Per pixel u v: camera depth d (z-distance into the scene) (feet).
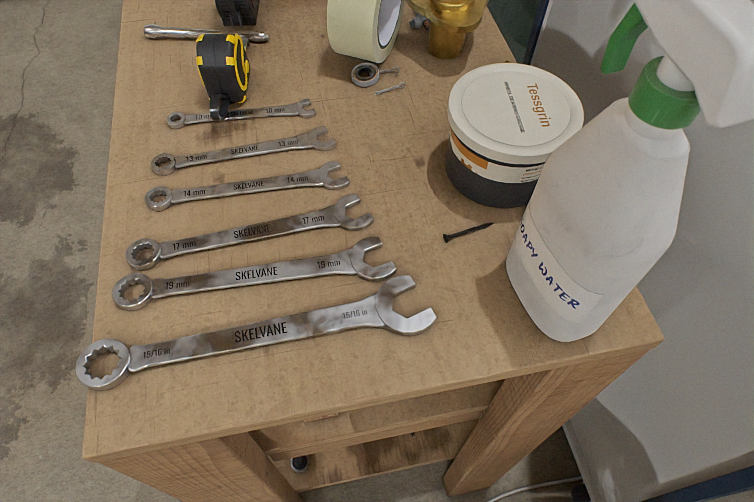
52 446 3.572
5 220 4.580
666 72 0.822
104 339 1.334
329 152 1.729
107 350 1.352
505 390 1.849
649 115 0.863
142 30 2.068
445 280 1.473
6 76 5.590
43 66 5.682
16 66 5.678
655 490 2.478
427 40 2.051
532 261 1.295
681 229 2.005
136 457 1.302
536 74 1.555
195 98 1.862
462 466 2.789
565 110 1.473
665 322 2.194
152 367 1.329
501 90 1.516
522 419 1.869
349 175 1.676
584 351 1.363
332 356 1.349
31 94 5.443
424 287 1.460
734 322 1.822
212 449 1.380
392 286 1.435
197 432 1.244
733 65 0.708
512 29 3.752
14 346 3.956
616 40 0.923
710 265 1.888
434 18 1.806
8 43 5.887
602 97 2.368
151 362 1.312
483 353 1.357
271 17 2.122
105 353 1.348
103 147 5.053
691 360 2.074
